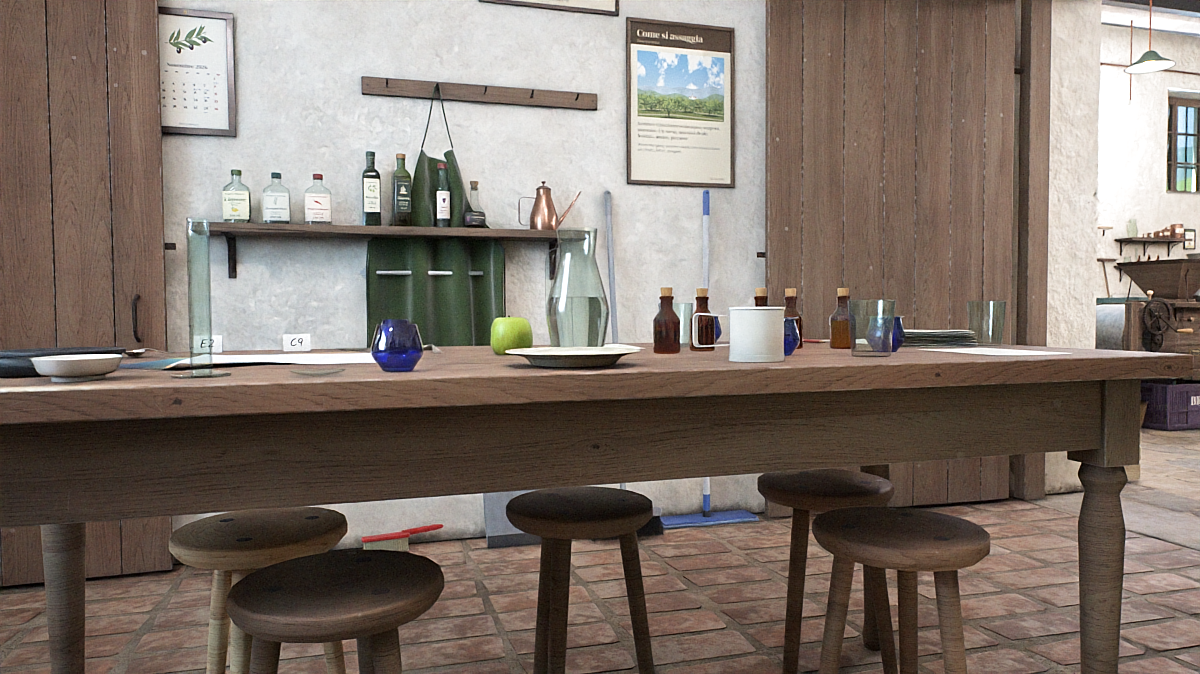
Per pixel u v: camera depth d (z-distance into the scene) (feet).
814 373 3.548
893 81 10.538
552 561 4.815
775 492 5.481
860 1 10.374
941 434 3.985
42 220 7.878
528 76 9.628
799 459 3.757
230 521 4.713
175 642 6.632
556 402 3.407
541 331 9.785
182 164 8.582
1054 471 11.706
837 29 10.303
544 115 9.702
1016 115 11.353
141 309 8.183
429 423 3.255
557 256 9.810
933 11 10.655
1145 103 29.815
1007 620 6.988
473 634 6.760
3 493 2.833
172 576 8.293
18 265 7.826
